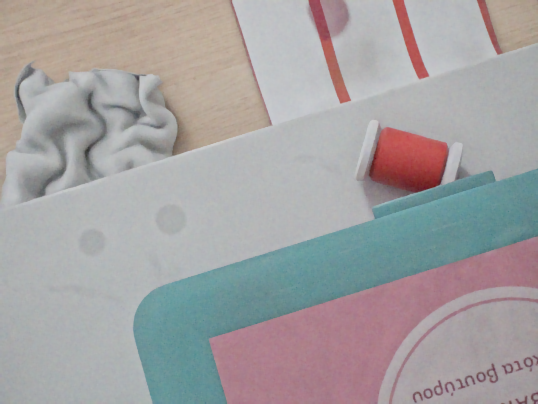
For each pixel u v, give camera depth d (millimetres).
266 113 1016
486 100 478
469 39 1011
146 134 985
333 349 389
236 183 478
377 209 407
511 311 388
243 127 1015
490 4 1023
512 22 1020
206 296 394
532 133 475
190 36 1032
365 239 395
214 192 477
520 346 386
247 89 1021
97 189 480
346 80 1010
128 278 473
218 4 1036
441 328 388
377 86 1003
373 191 474
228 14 1034
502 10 1022
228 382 389
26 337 471
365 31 1019
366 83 1006
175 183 479
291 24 1023
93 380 467
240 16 1028
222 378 389
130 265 474
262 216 475
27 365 469
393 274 394
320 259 395
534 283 389
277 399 387
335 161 477
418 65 1010
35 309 473
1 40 1041
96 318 471
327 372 388
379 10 1022
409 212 396
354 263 394
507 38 1017
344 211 473
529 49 481
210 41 1031
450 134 477
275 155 479
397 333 389
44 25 1041
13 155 979
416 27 1017
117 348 468
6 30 1042
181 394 389
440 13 1017
